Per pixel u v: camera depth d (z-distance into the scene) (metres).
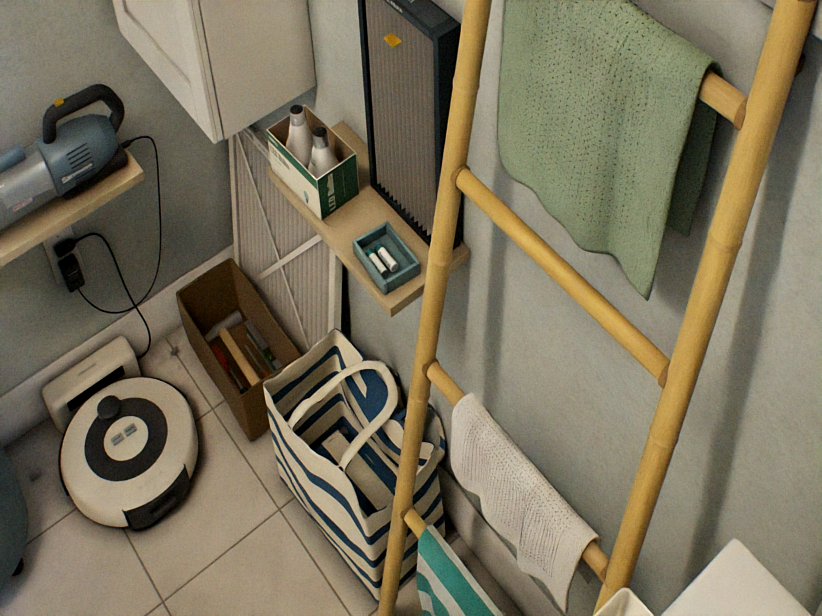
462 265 1.597
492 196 1.244
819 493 1.092
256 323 2.391
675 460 1.310
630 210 1.075
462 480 1.507
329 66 1.707
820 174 0.909
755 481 1.182
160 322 2.399
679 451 1.293
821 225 0.934
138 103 2.061
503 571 1.953
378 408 1.980
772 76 0.847
